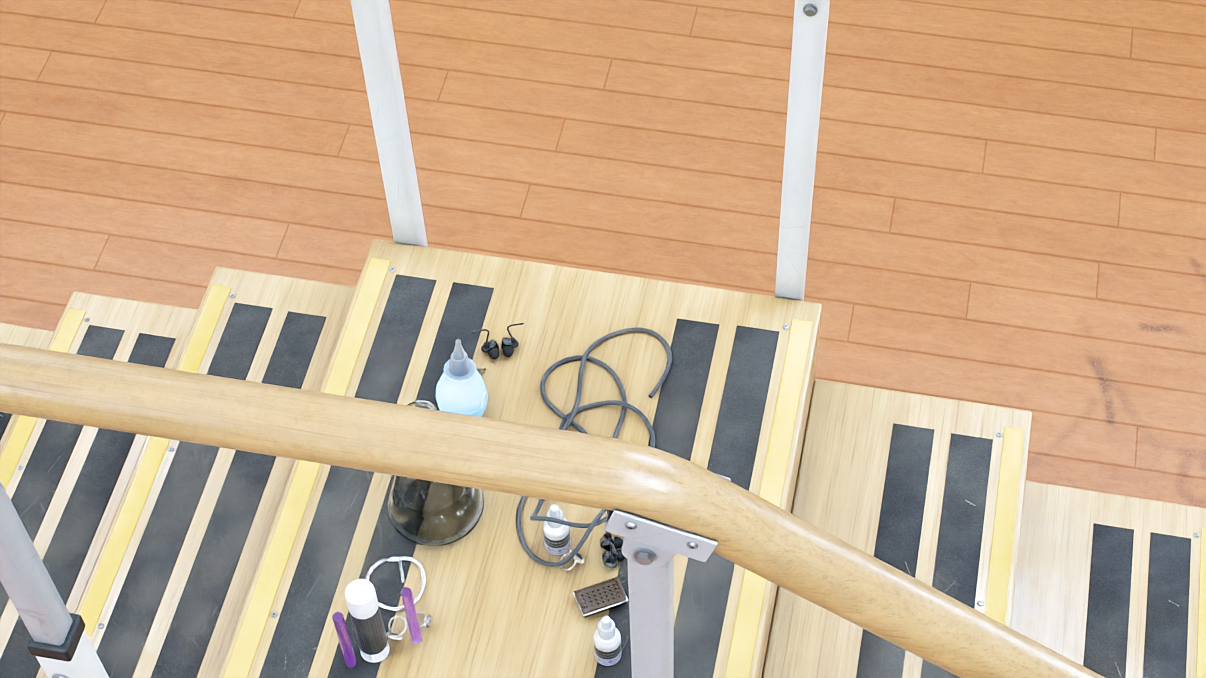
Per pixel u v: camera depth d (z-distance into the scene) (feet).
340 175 10.663
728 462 7.121
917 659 7.193
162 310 8.462
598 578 6.860
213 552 7.355
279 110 10.960
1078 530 8.068
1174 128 10.675
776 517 3.797
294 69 11.142
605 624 6.478
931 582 7.379
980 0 11.295
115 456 8.024
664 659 4.264
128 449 8.042
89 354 8.332
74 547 7.776
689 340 7.447
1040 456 9.469
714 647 6.686
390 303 7.596
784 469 7.097
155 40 11.313
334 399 3.817
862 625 3.909
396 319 7.549
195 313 8.447
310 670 6.686
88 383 3.854
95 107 11.017
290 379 7.811
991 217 10.349
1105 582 7.919
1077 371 9.754
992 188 10.466
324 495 7.092
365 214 10.496
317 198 10.572
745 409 7.255
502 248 10.329
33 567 4.630
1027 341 9.871
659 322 7.506
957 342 9.881
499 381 7.367
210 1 11.487
